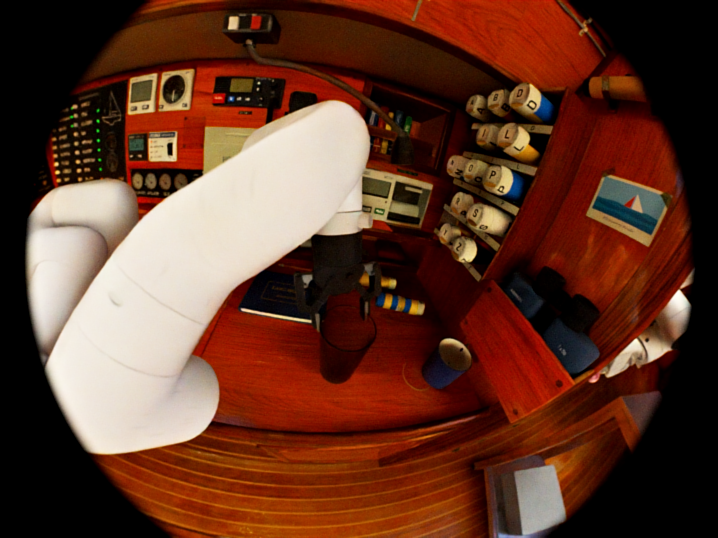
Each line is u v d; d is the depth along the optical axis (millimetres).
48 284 77
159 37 156
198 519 329
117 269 67
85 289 121
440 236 381
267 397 294
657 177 96
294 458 493
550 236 268
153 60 235
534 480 481
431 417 317
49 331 66
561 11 92
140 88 268
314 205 121
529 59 169
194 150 394
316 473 656
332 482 634
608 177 162
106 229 173
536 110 178
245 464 603
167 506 311
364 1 143
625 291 137
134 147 336
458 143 480
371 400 333
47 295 74
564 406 1033
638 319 115
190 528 283
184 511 330
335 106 124
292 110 373
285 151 98
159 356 77
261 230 105
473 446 835
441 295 585
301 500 537
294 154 101
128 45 141
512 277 284
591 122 163
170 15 112
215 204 89
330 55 305
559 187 222
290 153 99
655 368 1339
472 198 319
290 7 149
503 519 400
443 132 458
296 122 102
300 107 373
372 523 492
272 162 95
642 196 118
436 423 287
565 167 204
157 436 72
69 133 234
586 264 202
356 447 299
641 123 99
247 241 105
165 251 83
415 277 733
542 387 175
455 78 283
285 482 589
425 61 256
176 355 88
